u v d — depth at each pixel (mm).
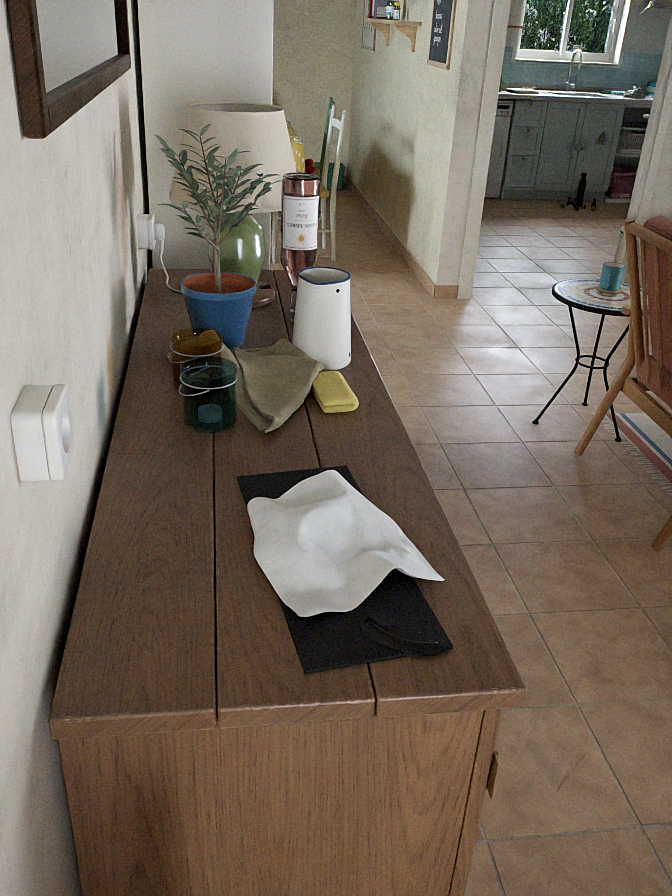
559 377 3756
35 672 753
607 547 2548
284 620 879
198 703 769
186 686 787
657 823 1672
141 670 803
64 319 935
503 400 3497
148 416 1296
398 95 5518
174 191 1675
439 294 4702
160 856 877
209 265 2126
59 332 903
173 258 2105
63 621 892
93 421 1138
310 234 1614
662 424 2697
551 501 2776
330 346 1475
